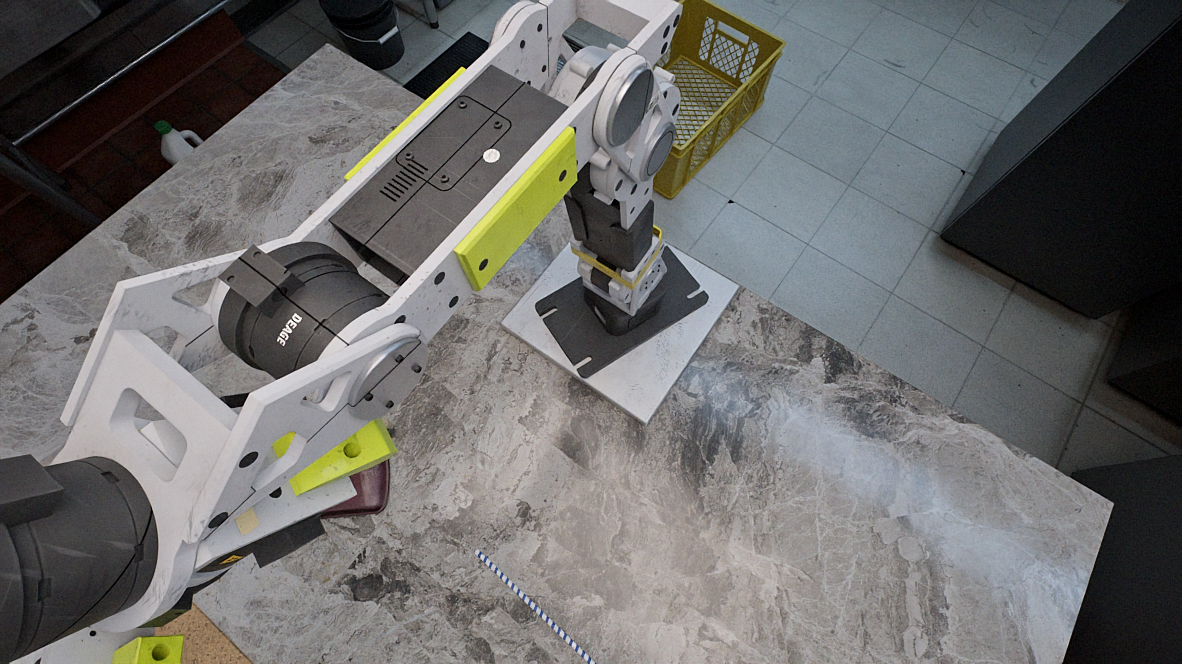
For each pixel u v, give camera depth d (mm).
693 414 682
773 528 629
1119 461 1479
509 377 703
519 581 609
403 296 215
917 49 2090
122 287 182
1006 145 1632
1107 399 1546
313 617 597
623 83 256
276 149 852
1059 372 1579
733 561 616
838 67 2056
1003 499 640
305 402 191
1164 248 1309
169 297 197
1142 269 1379
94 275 767
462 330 729
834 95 2002
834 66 2059
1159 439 1501
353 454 256
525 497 645
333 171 835
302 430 192
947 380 1572
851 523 630
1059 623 589
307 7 2208
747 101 1844
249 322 207
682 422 678
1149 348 1393
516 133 248
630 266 497
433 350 718
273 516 215
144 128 1965
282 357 204
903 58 2072
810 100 1993
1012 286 1689
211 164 842
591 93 254
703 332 707
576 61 325
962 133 1927
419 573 613
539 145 243
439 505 642
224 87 2040
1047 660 576
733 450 664
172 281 194
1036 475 650
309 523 236
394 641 587
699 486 648
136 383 184
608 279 555
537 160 240
